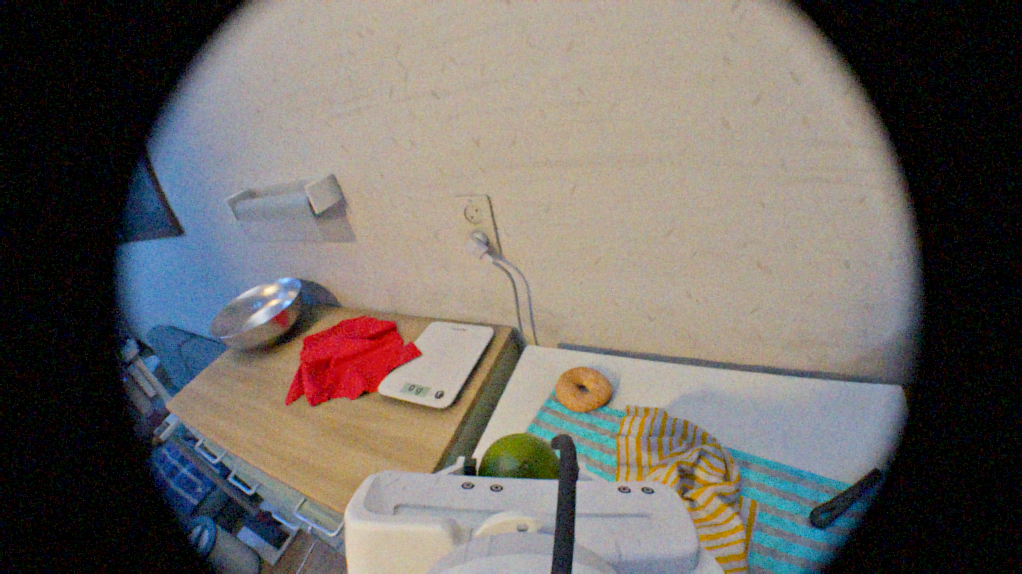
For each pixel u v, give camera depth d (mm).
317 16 527
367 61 552
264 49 596
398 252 797
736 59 389
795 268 510
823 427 444
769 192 464
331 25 531
